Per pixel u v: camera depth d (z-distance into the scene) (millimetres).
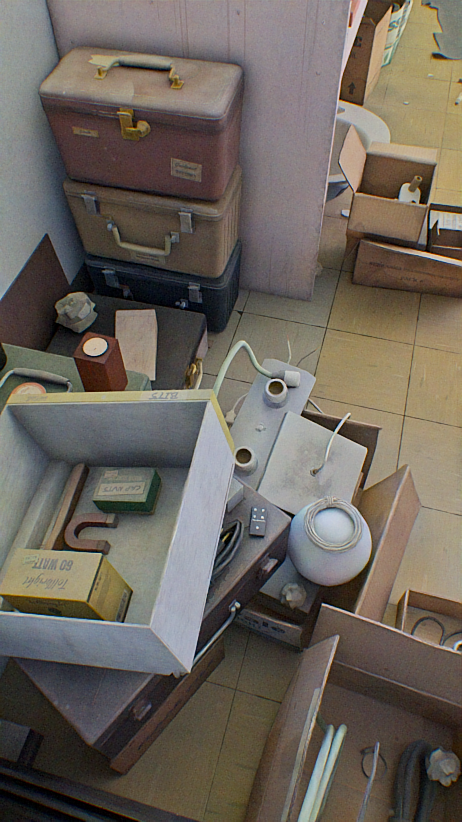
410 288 1686
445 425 1446
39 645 768
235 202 1381
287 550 1094
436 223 1583
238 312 1659
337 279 1730
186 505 741
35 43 1217
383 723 1078
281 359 1564
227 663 1144
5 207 1236
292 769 802
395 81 2351
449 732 1069
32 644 770
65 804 764
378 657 939
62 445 983
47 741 1072
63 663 843
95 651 744
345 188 1781
